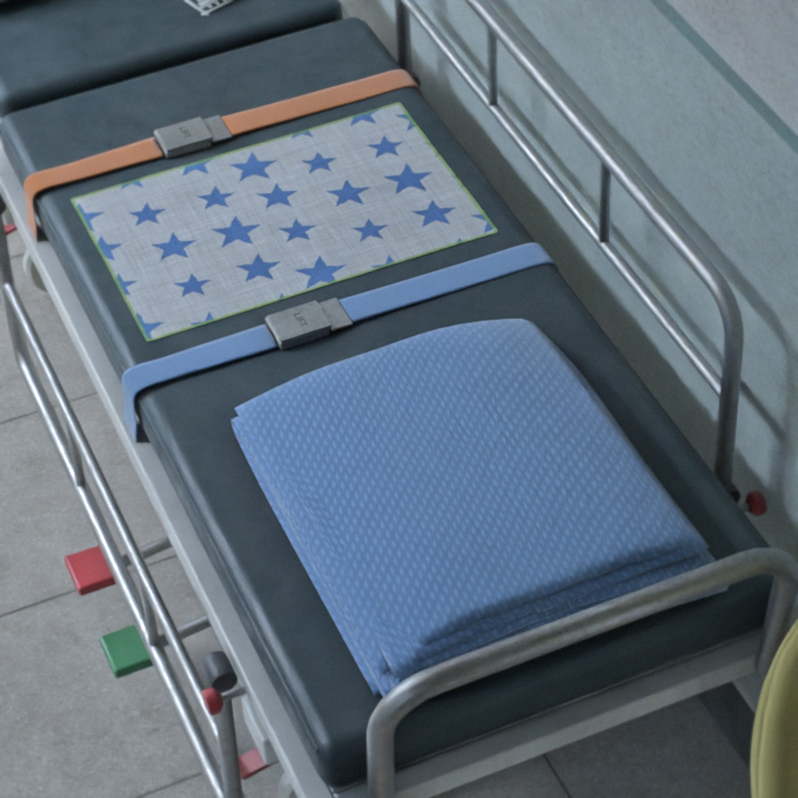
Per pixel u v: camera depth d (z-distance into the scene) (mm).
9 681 3050
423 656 2207
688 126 2434
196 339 2651
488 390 2460
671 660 2324
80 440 2874
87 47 3120
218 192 2858
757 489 2572
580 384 2485
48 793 2906
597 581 2255
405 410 2448
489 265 2721
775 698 1801
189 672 2577
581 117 2595
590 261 2850
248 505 2443
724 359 2399
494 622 2223
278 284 2717
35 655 3082
